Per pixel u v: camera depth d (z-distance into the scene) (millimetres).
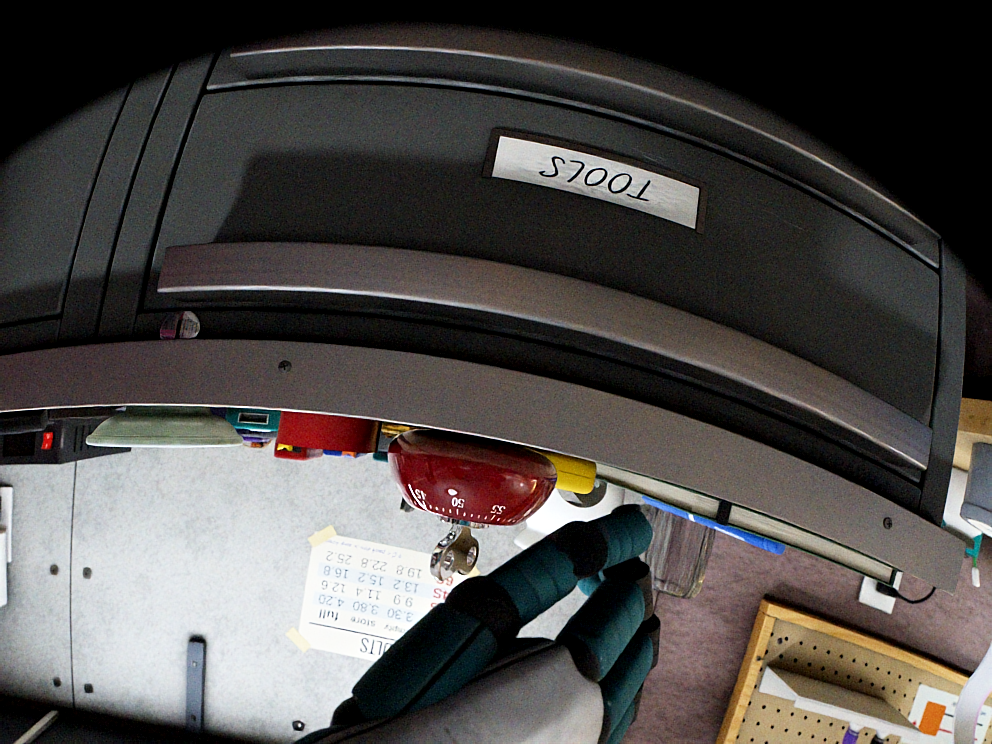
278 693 887
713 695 859
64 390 245
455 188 217
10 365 236
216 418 330
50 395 246
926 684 795
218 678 881
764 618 777
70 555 808
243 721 908
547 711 170
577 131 194
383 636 843
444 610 177
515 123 195
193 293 223
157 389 247
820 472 244
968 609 754
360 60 165
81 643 867
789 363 214
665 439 247
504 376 241
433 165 211
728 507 279
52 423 539
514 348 254
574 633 183
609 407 243
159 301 245
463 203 220
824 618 794
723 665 839
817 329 229
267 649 859
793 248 209
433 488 296
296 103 191
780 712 837
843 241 200
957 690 792
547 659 173
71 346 235
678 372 250
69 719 924
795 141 153
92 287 239
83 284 237
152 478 759
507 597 178
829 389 216
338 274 214
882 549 255
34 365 238
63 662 882
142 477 759
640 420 244
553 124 193
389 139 203
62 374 241
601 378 257
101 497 771
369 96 189
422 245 232
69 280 238
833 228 197
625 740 898
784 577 776
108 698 904
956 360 216
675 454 249
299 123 198
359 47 152
